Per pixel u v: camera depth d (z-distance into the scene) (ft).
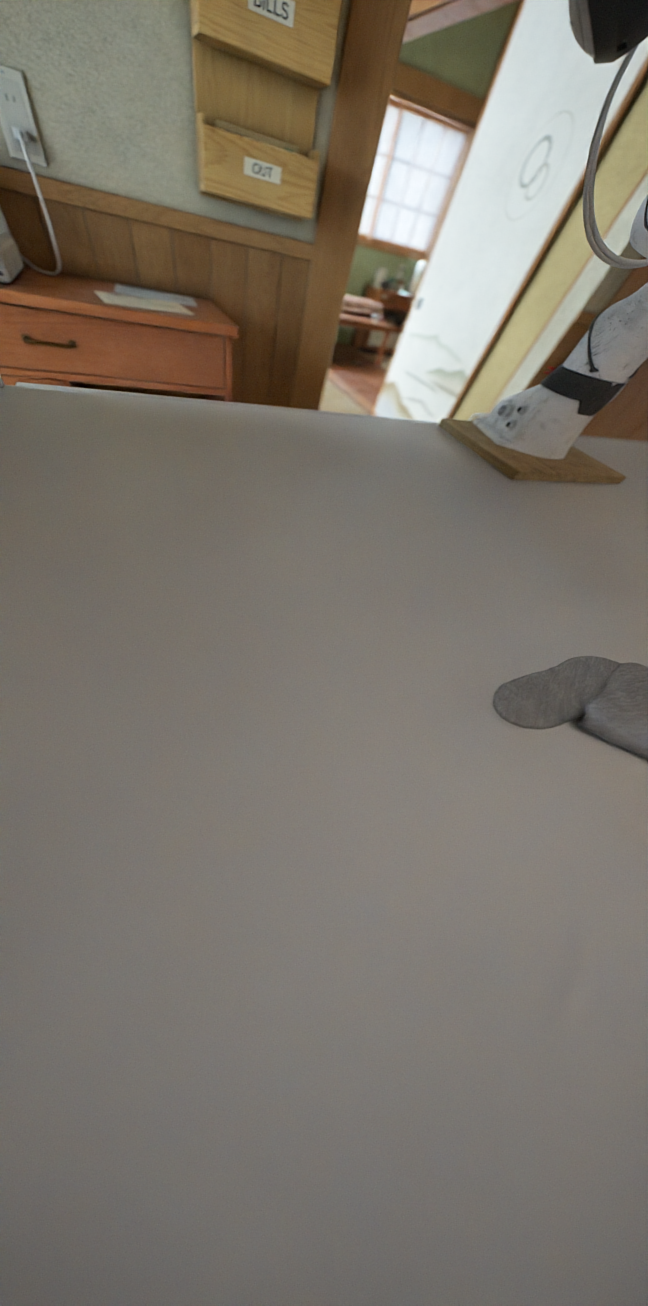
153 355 3.043
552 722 0.921
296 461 1.688
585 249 4.672
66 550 1.035
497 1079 0.499
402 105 10.049
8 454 1.307
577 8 0.886
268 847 0.635
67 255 3.086
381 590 1.164
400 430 2.239
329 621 1.030
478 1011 0.542
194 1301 0.363
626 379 1.864
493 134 5.260
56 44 2.276
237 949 0.540
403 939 0.583
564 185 4.629
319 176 3.034
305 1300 0.373
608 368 1.780
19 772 0.644
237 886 0.591
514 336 5.749
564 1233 0.427
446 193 11.853
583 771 0.849
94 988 0.490
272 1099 0.454
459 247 6.144
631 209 3.929
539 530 1.654
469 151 5.626
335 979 0.537
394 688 0.913
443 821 0.717
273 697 0.835
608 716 0.951
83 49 2.311
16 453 1.321
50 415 1.563
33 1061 0.442
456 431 2.290
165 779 0.679
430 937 0.591
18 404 1.579
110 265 3.202
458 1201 0.428
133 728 0.732
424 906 0.617
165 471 1.421
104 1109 0.428
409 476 1.800
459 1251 0.407
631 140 4.071
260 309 3.751
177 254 3.240
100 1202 0.389
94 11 2.213
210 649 0.894
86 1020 0.470
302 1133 0.441
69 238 3.003
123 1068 0.450
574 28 0.921
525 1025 0.540
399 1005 0.531
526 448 2.169
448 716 0.885
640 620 1.311
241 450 1.663
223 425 1.816
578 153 4.431
